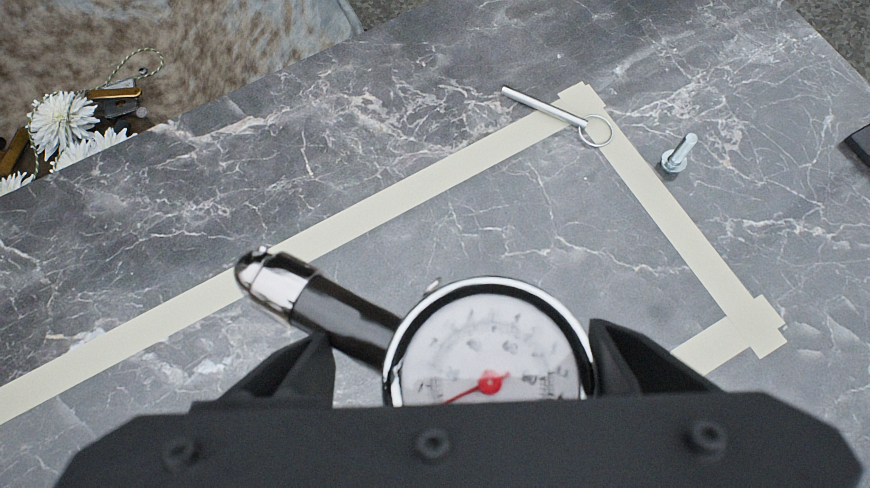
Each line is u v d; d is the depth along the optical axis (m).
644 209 0.530
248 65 1.023
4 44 1.066
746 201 0.532
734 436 0.080
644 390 0.146
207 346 0.490
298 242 0.523
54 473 0.456
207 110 0.574
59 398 0.476
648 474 0.076
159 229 0.529
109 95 1.090
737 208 0.529
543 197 0.536
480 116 0.568
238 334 0.494
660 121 0.563
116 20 1.119
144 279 0.512
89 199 0.541
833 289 0.501
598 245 0.518
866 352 0.481
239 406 0.098
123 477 0.084
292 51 0.955
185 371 0.483
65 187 0.546
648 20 0.607
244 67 1.030
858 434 0.458
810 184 0.537
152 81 1.150
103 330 0.496
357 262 0.515
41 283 0.512
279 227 0.528
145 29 1.153
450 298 0.149
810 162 0.545
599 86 0.578
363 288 0.507
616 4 0.615
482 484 0.078
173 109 1.126
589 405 0.087
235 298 0.505
